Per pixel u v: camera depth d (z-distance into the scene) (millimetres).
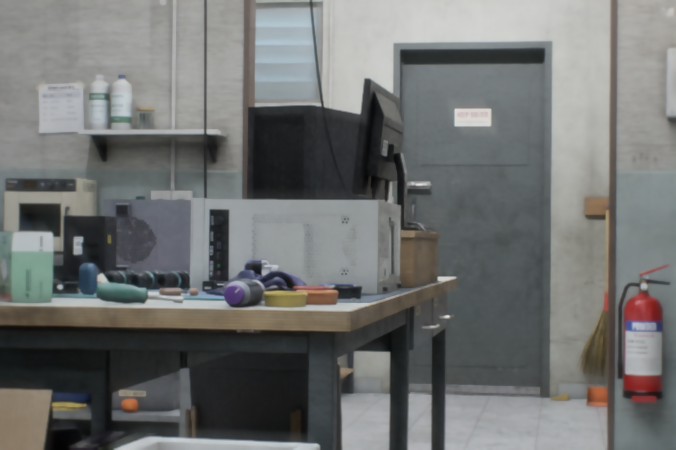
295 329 2177
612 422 5532
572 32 8250
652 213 5524
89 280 2523
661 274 5516
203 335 2234
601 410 7640
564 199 8245
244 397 4079
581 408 7723
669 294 5511
